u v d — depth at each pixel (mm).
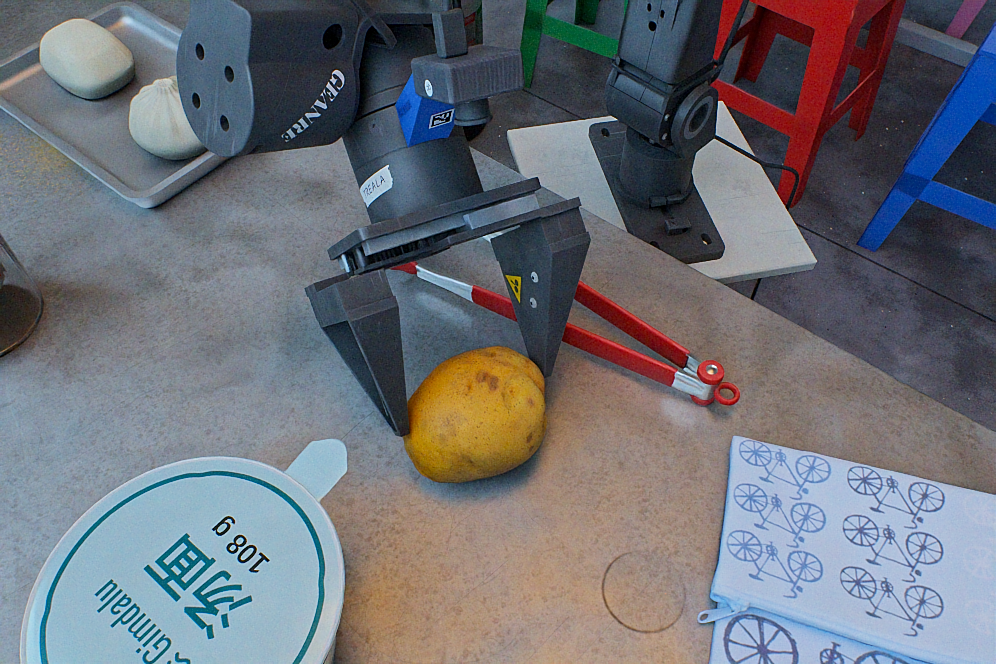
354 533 461
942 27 2135
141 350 538
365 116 405
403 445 494
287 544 354
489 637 426
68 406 513
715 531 460
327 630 332
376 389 445
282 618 335
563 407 510
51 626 333
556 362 530
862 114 1803
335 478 371
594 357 532
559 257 426
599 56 2069
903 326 1548
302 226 605
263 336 545
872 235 1641
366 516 467
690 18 575
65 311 558
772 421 503
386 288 387
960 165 1816
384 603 437
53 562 350
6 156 654
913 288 1604
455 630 428
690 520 464
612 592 440
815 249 1668
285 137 365
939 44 1704
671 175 708
